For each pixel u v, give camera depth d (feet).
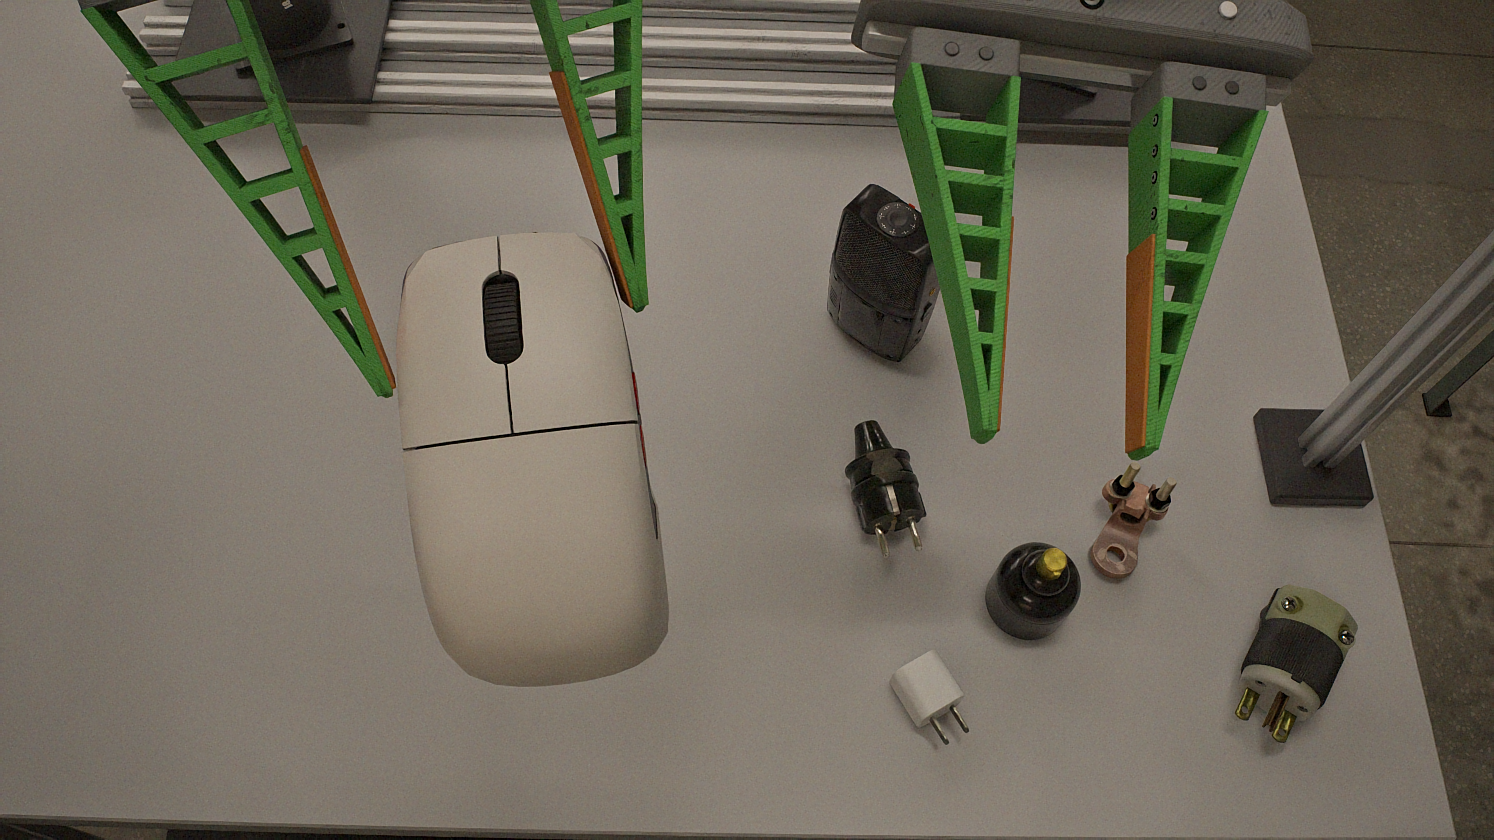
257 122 0.947
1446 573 5.382
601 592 1.023
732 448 2.405
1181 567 2.321
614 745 2.135
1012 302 2.582
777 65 2.837
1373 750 2.171
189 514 2.304
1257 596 2.299
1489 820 4.891
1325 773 2.150
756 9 2.905
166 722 2.125
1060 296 2.593
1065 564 2.082
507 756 2.120
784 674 2.203
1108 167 2.757
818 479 2.380
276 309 2.516
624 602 1.038
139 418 2.392
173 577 2.246
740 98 2.725
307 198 0.976
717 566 2.292
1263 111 1.224
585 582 1.015
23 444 2.358
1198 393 2.496
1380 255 6.166
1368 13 6.951
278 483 2.339
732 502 2.353
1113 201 2.713
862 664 2.216
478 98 2.715
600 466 1.011
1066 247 2.652
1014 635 2.237
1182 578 2.311
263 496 2.326
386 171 2.686
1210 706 2.200
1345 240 6.201
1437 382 5.677
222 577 2.250
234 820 2.054
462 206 2.649
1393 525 5.481
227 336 2.483
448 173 2.688
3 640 2.180
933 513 2.356
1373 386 2.130
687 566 2.290
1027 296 2.590
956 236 1.182
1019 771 2.137
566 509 1.002
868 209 2.223
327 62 2.711
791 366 2.493
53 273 2.539
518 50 2.817
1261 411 2.438
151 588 2.235
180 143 2.705
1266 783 2.139
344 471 2.355
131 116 2.736
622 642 1.067
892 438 2.426
